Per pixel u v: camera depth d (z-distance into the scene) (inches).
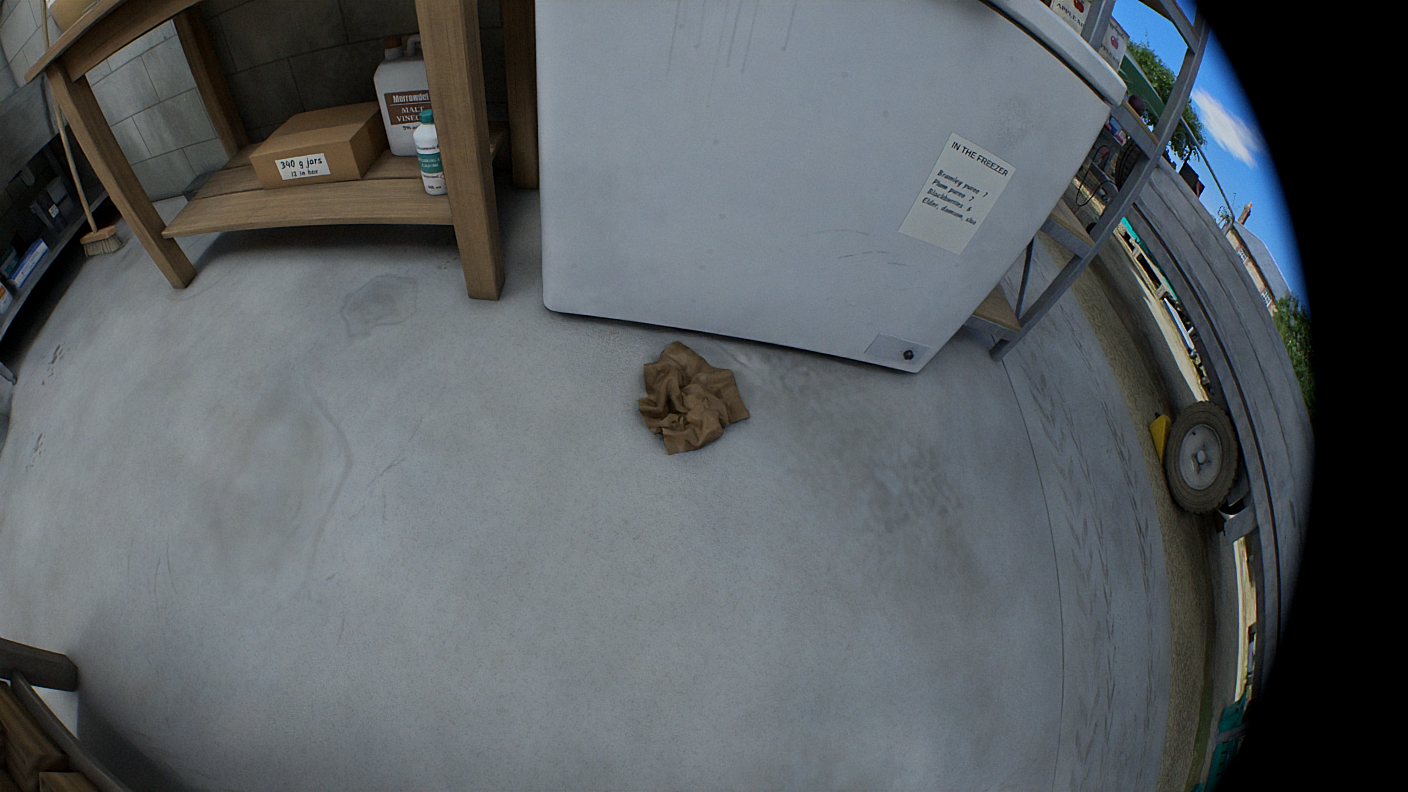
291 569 26.51
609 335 36.46
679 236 27.19
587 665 24.34
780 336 33.37
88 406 32.68
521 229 43.31
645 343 36.11
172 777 17.34
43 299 43.74
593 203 26.10
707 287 30.55
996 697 20.21
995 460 30.70
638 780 20.71
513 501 29.48
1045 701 18.67
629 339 36.29
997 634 22.86
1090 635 20.40
